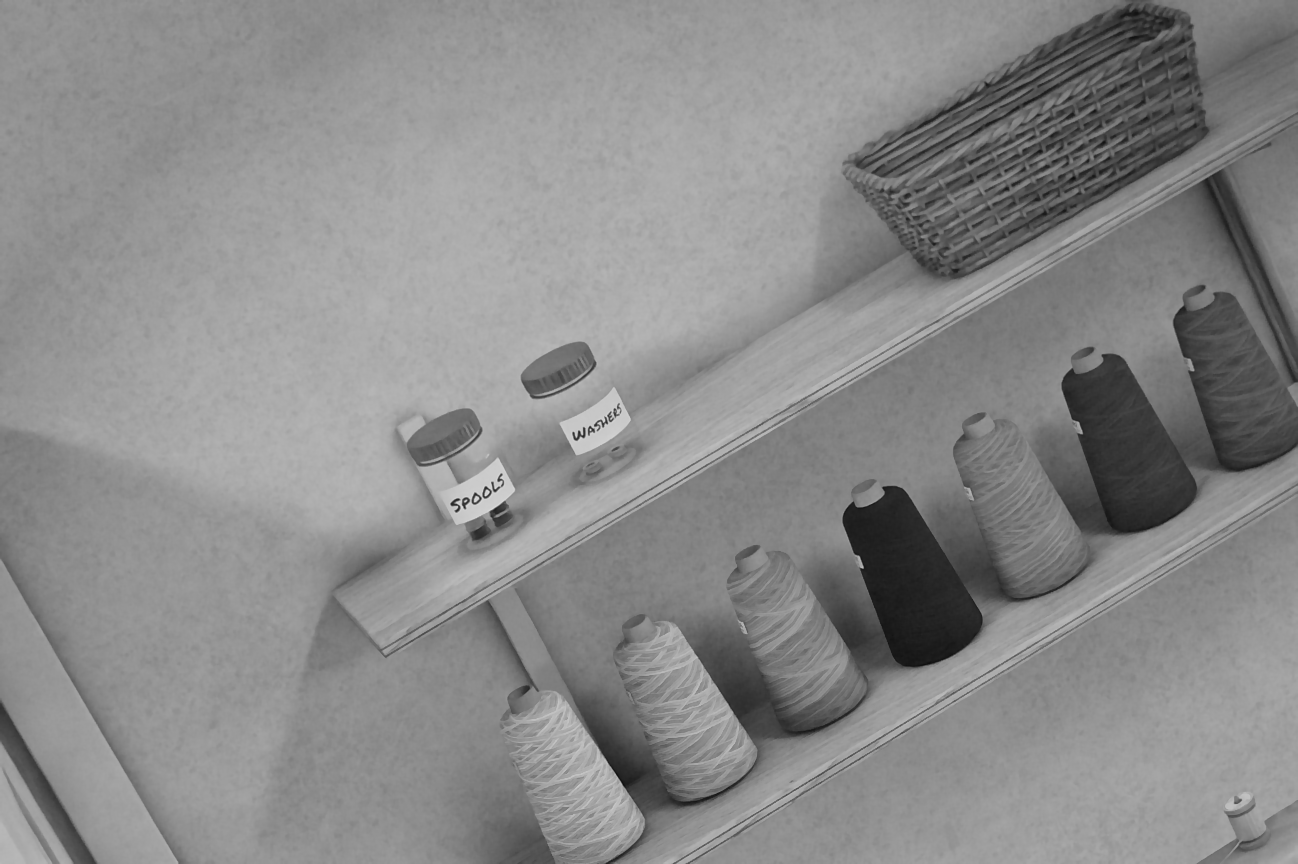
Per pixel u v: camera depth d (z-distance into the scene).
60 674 3.522
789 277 3.649
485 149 3.519
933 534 3.774
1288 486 3.633
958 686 3.586
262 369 3.514
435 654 3.649
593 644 3.696
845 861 3.848
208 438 3.517
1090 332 3.763
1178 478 3.674
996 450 3.608
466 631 3.652
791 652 3.602
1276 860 3.600
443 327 3.557
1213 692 3.922
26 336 3.435
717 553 3.709
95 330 3.454
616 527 3.669
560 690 3.684
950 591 3.628
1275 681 3.941
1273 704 3.948
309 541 3.577
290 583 3.583
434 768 3.682
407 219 3.515
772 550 3.726
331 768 3.650
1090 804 3.915
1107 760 3.907
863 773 3.826
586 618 3.686
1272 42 3.732
